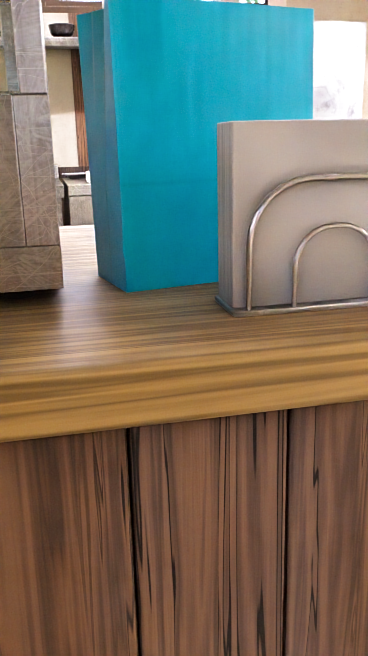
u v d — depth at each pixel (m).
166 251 0.517
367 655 0.482
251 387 0.365
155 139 0.495
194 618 0.437
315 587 0.453
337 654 0.475
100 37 0.506
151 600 0.425
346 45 3.191
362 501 0.441
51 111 2.979
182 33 0.484
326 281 0.447
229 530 0.424
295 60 0.529
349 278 0.450
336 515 0.440
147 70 0.481
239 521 0.423
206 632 0.442
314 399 0.376
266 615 0.450
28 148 0.444
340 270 0.447
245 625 0.448
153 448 0.395
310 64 0.535
